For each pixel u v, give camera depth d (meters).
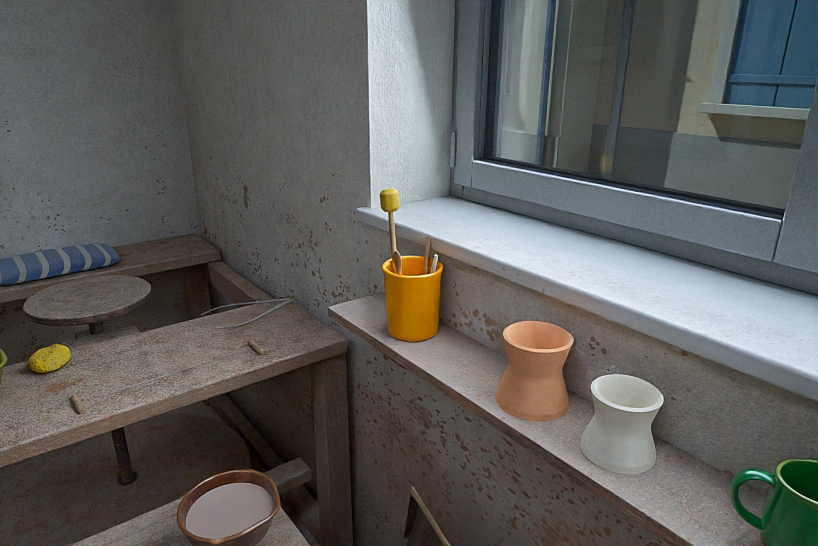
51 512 1.610
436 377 0.947
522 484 1.058
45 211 1.975
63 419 1.101
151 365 1.296
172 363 1.305
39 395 1.179
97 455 1.840
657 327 0.741
